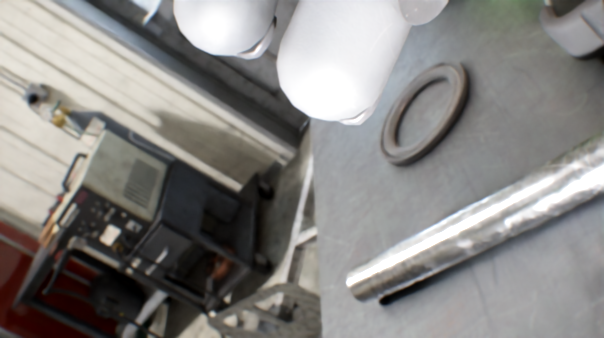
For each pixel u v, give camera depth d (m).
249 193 3.174
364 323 0.371
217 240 3.202
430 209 0.378
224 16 0.104
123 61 2.973
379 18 0.093
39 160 3.311
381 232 0.411
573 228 0.272
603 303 0.236
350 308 0.393
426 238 0.322
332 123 0.586
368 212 0.440
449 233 0.310
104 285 3.162
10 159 3.303
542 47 0.366
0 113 3.136
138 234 2.571
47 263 2.897
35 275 2.875
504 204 0.286
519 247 0.296
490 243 0.299
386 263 0.342
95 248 2.829
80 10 2.839
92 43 2.915
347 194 0.482
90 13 2.881
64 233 2.726
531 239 0.291
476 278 0.310
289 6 3.031
